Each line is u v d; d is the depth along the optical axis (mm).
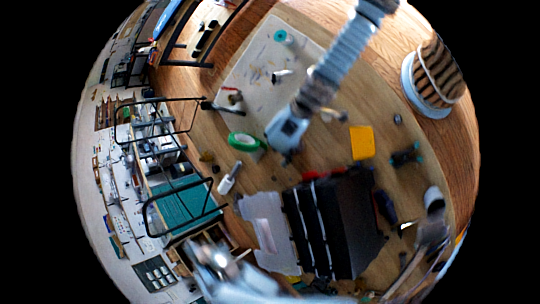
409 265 80
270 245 544
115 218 1697
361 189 423
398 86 1049
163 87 2974
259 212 839
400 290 480
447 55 193
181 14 1073
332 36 497
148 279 1518
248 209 877
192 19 2192
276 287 125
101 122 2103
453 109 764
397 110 446
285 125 448
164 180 2706
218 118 869
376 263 556
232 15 1478
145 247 1838
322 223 399
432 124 941
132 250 1640
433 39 232
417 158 419
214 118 887
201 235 2381
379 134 496
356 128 533
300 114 405
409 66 783
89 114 1846
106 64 1920
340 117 413
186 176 2375
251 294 116
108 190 1816
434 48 280
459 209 790
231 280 131
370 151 521
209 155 923
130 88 3048
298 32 556
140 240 1844
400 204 486
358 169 467
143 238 1901
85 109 1713
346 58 299
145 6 1466
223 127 860
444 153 906
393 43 953
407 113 428
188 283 1929
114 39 1535
